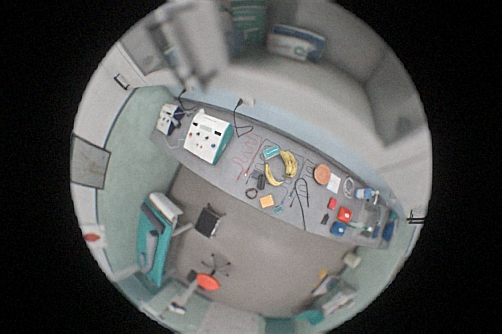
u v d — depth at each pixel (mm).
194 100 903
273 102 156
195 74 104
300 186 731
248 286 1206
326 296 731
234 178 766
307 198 702
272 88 130
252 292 1156
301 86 107
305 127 610
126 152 661
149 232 752
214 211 1569
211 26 50
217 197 1616
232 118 876
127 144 647
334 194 698
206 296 1092
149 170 1085
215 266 1294
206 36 66
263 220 1511
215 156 720
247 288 1191
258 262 1344
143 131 805
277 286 1175
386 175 106
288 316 746
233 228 1500
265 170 702
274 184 711
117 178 587
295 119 596
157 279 636
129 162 734
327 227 643
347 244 1253
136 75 162
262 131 835
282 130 780
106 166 408
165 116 815
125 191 726
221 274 1198
